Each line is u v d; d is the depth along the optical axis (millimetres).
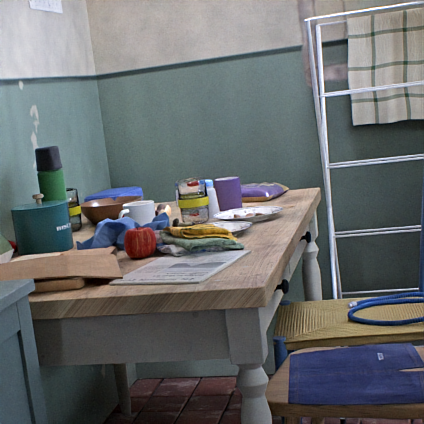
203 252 2020
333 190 3266
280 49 3211
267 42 3219
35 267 1923
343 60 3157
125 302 1720
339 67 3166
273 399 1919
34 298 1800
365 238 3270
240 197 2666
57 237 2307
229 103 3306
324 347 2233
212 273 1785
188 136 3378
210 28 3266
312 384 1969
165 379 3604
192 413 3184
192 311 1726
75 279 1828
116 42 3379
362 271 3300
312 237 2897
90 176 3287
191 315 1729
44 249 2301
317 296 2944
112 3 3351
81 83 3264
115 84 3416
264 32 3214
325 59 3174
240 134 3320
